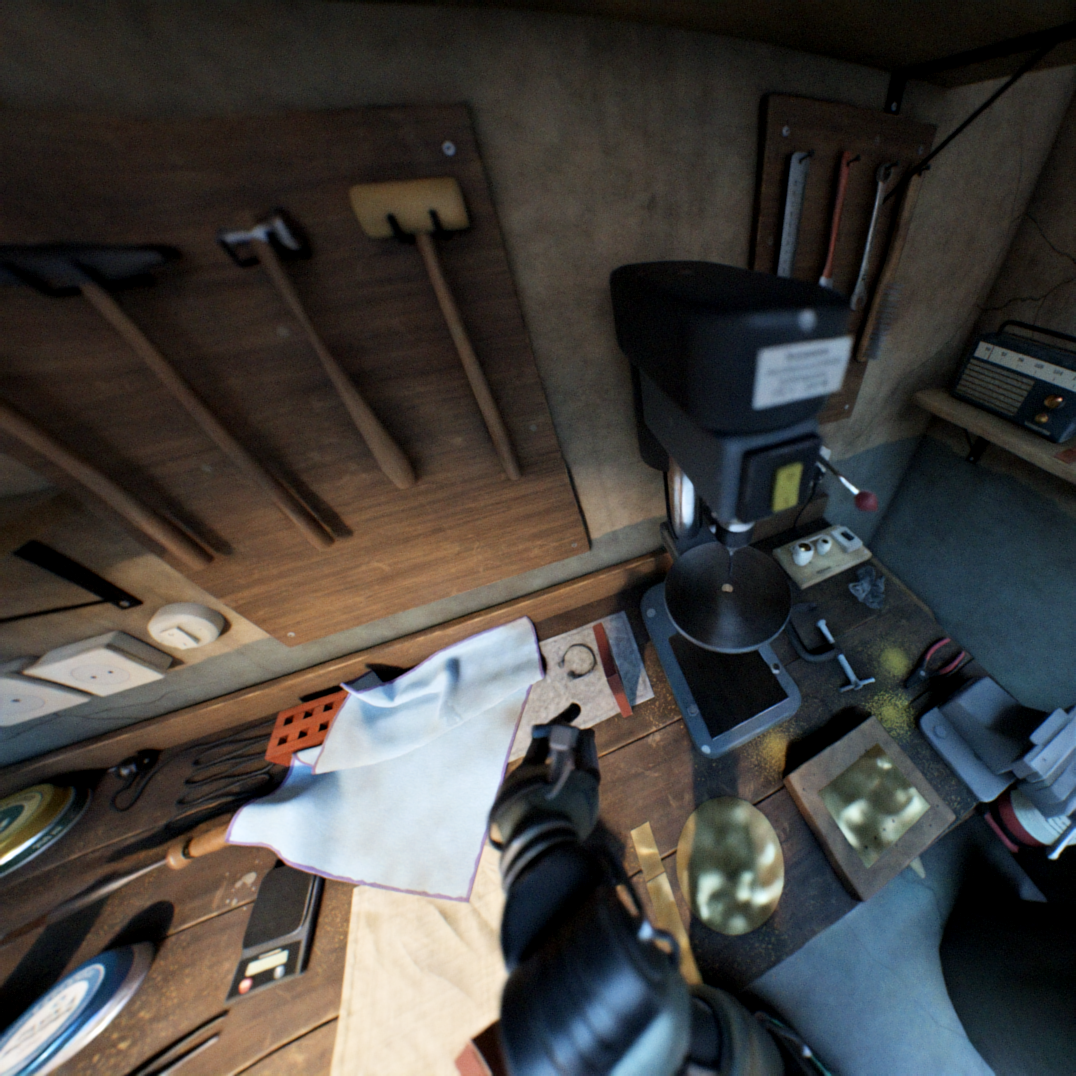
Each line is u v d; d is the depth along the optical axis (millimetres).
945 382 795
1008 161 495
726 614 418
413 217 251
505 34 241
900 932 846
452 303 304
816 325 191
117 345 233
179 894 353
